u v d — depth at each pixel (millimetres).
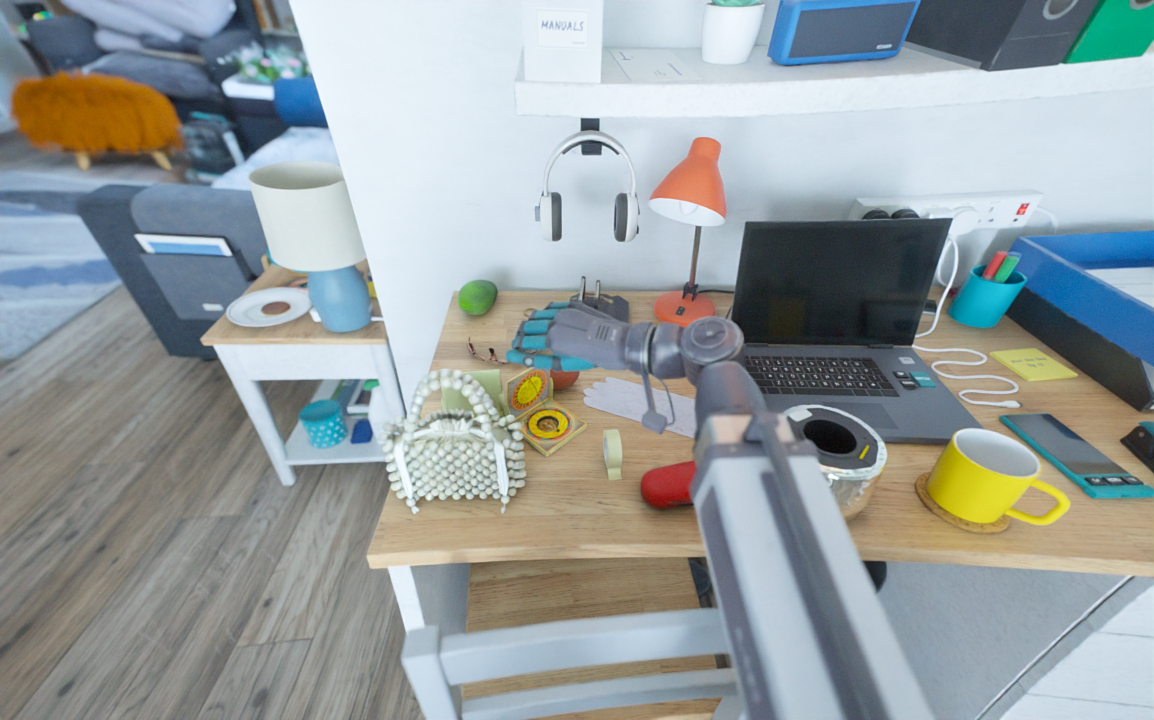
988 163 1117
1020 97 788
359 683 1274
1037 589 936
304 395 2010
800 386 940
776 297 996
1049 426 894
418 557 696
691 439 854
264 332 1377
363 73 970
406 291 1224
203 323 1964
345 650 1326
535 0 696
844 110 778
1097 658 904
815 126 1051
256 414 1516
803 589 411
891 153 1091
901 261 976
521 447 731
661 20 939
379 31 936
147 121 3411
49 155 3647
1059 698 984
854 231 954
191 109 3837
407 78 975
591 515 736
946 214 1106
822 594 388
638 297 1200
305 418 1626
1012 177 1138
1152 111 1087
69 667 1331
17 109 3276
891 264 978
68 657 1346
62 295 2449
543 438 836
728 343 572
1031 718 1030
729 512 449
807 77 768
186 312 1875
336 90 985
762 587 413
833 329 1022
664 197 858
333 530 1569
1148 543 754
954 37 805
